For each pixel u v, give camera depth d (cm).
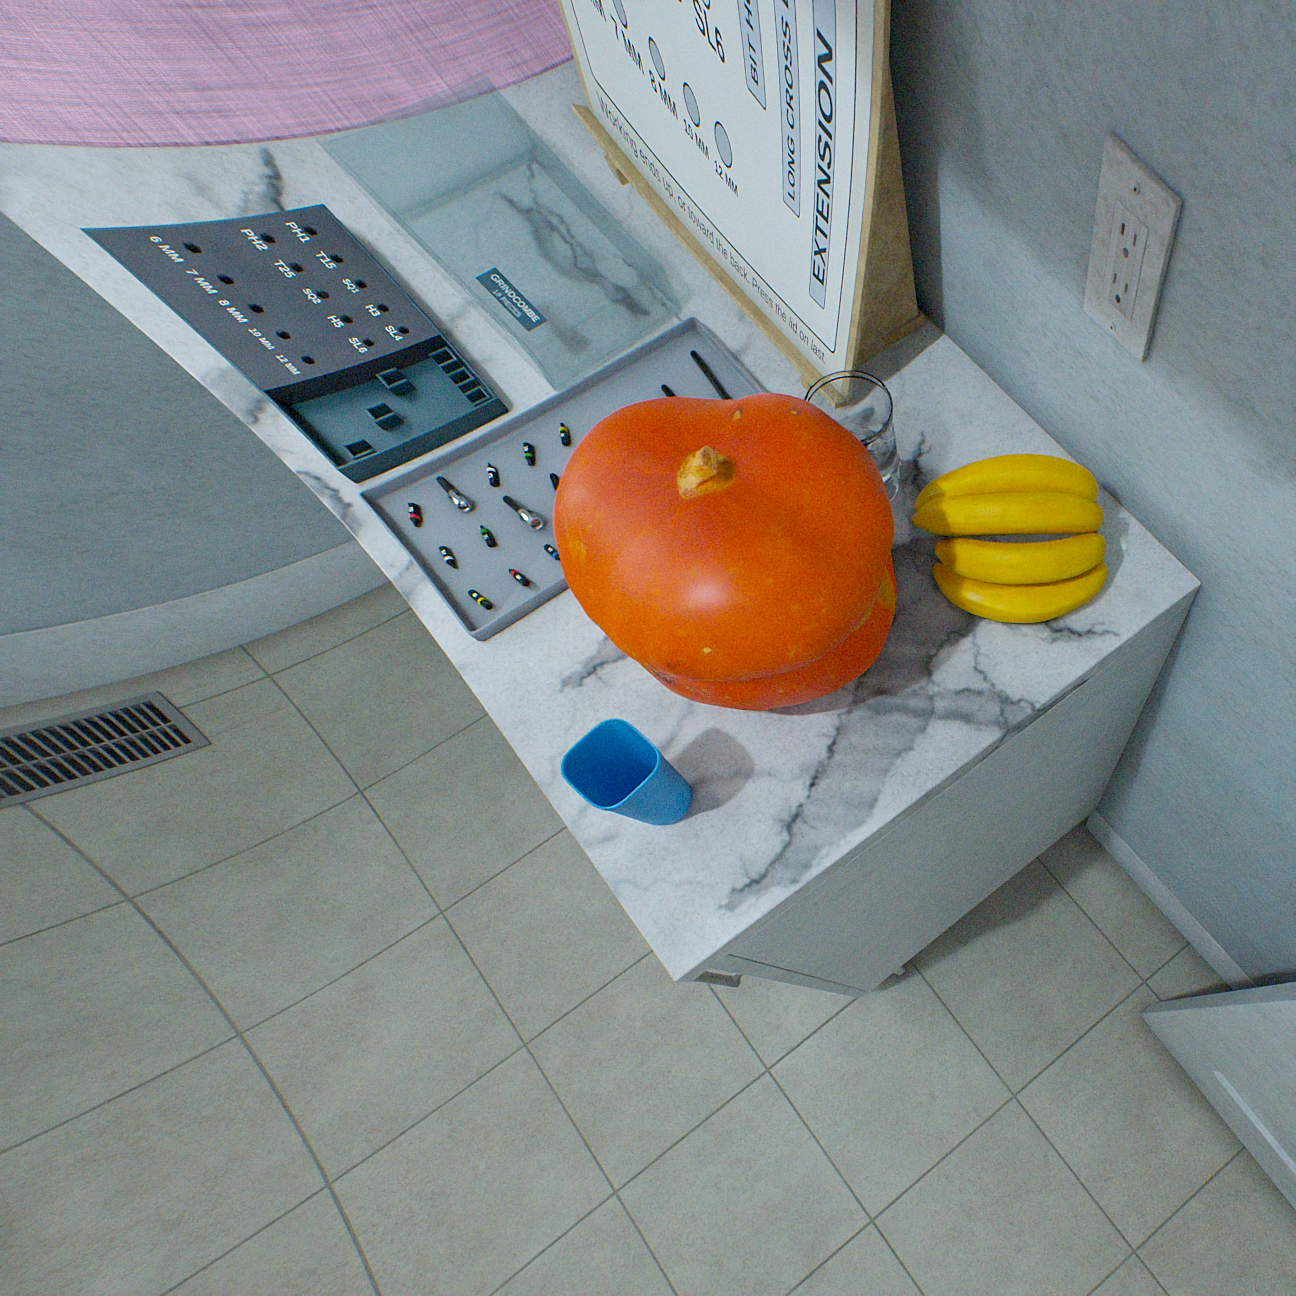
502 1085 146.6
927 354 81.7
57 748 167.3
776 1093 145.4
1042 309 66.9
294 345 79.2
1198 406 59.3
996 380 80.1
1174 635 82.5
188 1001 152.5
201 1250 141.6
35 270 133.6
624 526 53.3
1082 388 69.4
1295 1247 137.1
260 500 156.9
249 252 81.4
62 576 156.6
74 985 154.0
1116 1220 138.6
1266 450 56.6
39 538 152.2
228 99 87.1
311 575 169.2
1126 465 71.3
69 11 87.6
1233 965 141.5
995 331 74.7
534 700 70.8
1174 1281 135.8
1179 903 144.2
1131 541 74.8
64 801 163.6
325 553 167.9
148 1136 146.6
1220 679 81.8
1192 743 96.8
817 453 55.2
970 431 78.8
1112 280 57.6
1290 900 103.8
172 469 149.9
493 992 151.6
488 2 92.0
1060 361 69.5
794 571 52.5
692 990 151.1
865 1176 141.2
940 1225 138.7
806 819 67.2
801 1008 149.8
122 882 159.0
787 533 52.9
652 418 55.2
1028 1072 145.9
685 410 56.4
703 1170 141.8
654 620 52.5
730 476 54.0
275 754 166.2
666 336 81.1
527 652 72.2
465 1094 146.3
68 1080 149.7
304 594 171.2
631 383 80.5
